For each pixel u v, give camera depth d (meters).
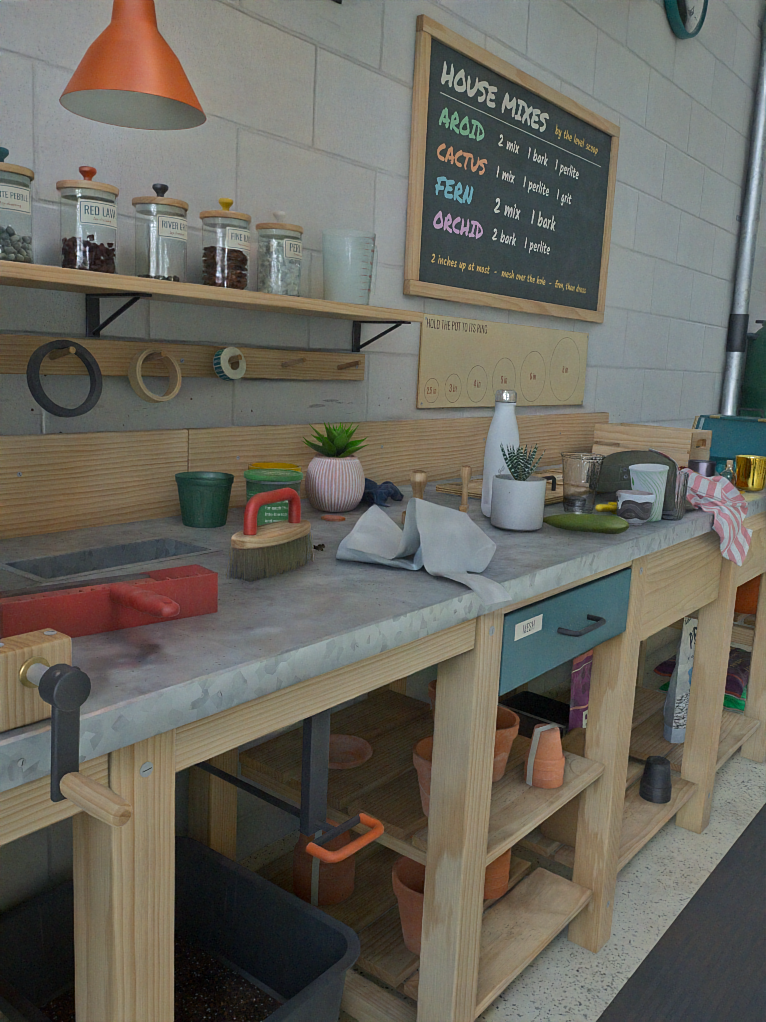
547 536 1.571
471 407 2.366
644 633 1.821
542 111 2.413
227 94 1.584
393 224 2.001
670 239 3.273
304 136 1.746
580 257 2.708
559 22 2.440
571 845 1.935
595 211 2.742
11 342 1.310
